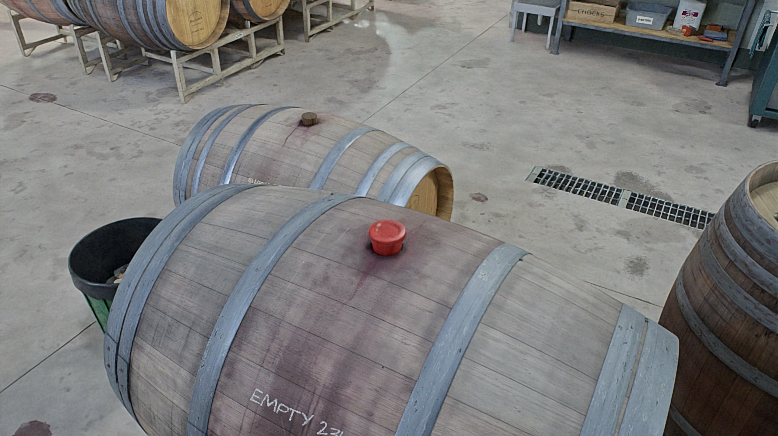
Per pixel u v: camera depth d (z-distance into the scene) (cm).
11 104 401.2
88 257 209.1
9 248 274.6
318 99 414.6
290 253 100.0
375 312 89.9
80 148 352.8
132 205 304.7
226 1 401.1
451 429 80.9
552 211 305.4
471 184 325.7
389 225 99.2
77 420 199.8
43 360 221.0
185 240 109.9
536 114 399.5
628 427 79.6
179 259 107.2
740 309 140.8
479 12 589.4
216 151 214.5
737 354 142.7
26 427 197.3
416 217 110.5
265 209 111.5
